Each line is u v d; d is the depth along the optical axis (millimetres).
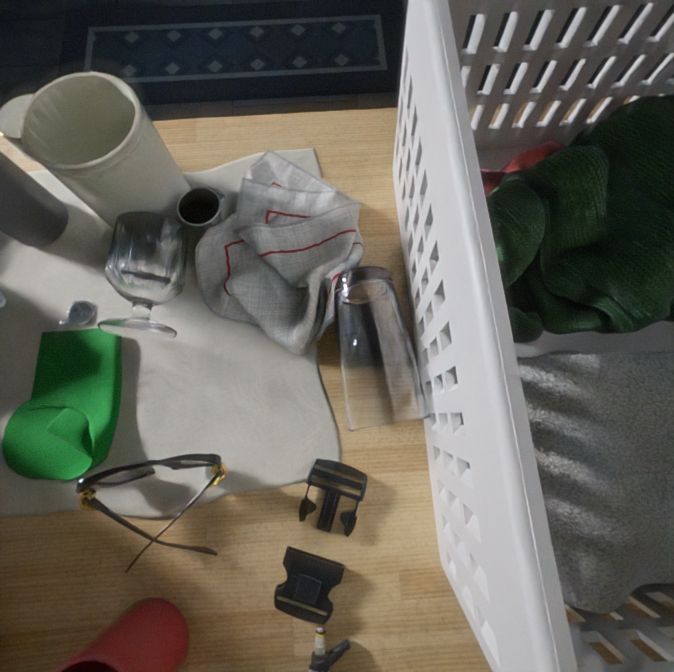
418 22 278
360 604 365
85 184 347
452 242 238
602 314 354
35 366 424
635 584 296
